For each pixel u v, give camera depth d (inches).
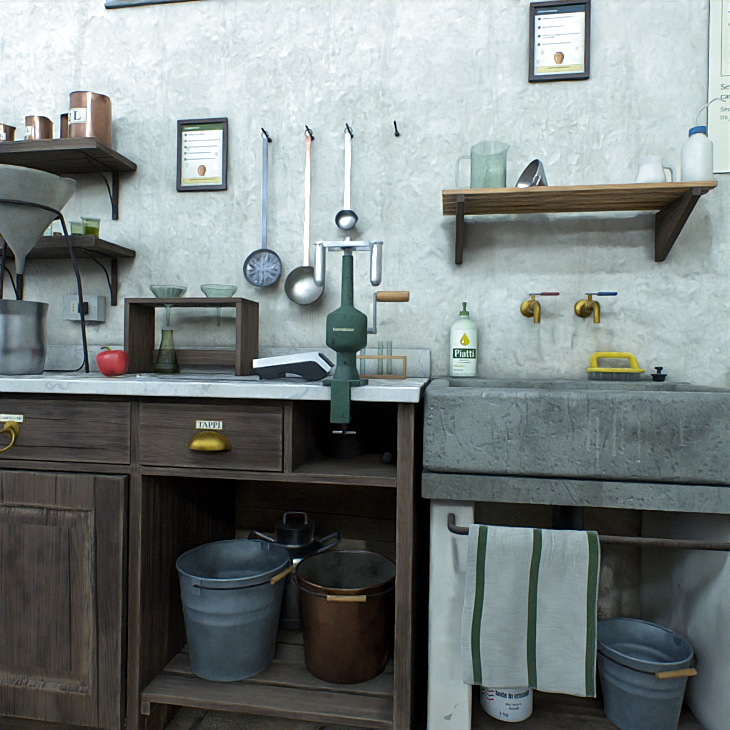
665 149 63.36
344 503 67.86
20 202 55.51
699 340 62.82
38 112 75.71
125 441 48.47
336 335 44.61
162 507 52.08
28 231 57.71
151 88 73.11
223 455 47.07
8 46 76.45
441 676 45.76
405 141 67.94
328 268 69.45
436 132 67.36
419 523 56.04
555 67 64.87
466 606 41.04
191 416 47.51
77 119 67.13
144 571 49.13
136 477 48.48
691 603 50.00
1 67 76.61
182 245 72.45
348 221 67.68
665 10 63.36
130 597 48.57
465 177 66.82
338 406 43.64
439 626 45.79
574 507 52.95
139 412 48.43
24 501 49.26
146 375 51.63
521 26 65.80
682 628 51.82
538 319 59.42
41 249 68.50
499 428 43.11
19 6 76.20
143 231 73.30
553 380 61.97
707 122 62.55
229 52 71.43
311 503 68.50
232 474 47.12
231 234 71.41
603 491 41.93
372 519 67.33
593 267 64.57
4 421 50.24
